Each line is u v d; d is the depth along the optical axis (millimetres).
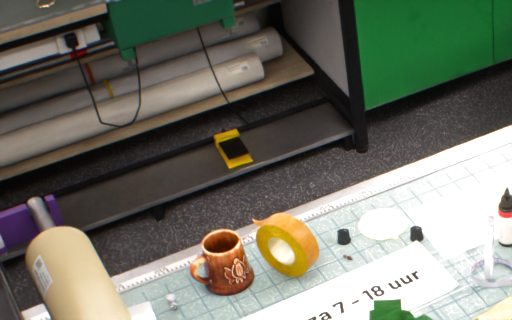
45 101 4142
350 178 4189
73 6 3416
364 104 4175
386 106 4519
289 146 4193
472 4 4148
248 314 2368
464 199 2604
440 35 4158
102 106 4111
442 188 2640
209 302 2401
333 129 4256
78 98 4161
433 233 2523
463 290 2384
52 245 2119
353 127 4248
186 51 4395
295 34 4575
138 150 4395
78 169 4326
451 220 2552
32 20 3366
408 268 2443
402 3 3993
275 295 2405
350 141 4290
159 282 2456
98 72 4277
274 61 4471
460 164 2703
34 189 4249
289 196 4131
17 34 3347
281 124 4300
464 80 4624
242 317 2362
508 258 2449
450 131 4370
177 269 2484
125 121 4149
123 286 2453
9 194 4236
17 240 2258
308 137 4228
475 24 4209
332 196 2641
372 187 2657
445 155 2732
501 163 2696
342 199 2630
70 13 3389
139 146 4414
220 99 4295
